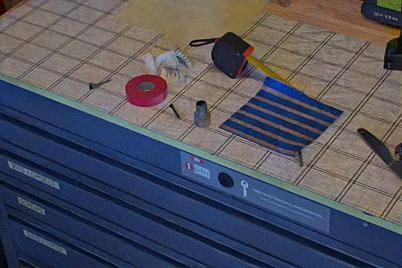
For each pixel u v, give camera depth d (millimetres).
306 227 1502
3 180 2002
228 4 1910
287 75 1688
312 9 1878
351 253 1470
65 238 1989
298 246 1539
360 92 1631
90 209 1861
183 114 1608
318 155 1496
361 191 1420
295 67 1707
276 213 1521
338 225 1448
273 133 1546
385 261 1434
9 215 2089
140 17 1887
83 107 1660
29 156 1883
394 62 1670
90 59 1770
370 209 1386
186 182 1621
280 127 1559
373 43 1759
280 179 1454
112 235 1881
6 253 2194
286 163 1485
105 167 1743
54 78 1723
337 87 1648
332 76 1677
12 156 1941
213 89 1665
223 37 1657
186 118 1598
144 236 1808
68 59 1774
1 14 2120
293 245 1545
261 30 1820
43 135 1820
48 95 1704
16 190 2012
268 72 1643
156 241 1786
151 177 1697
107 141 1688
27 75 1737
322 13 1863
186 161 1583
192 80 1692
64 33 1854
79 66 1752
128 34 1837
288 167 1476
